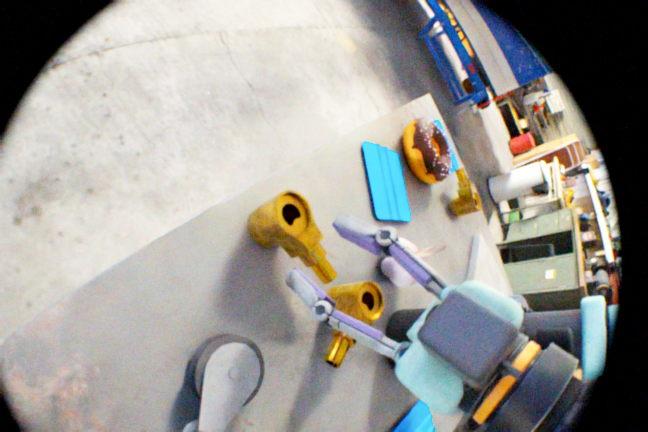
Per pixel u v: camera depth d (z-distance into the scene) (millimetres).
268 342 223
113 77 936
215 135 1169
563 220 2747
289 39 1565
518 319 99
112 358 157
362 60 2039
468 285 114
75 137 840
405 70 2509
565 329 201
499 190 3329
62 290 769
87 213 841
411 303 356
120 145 929
